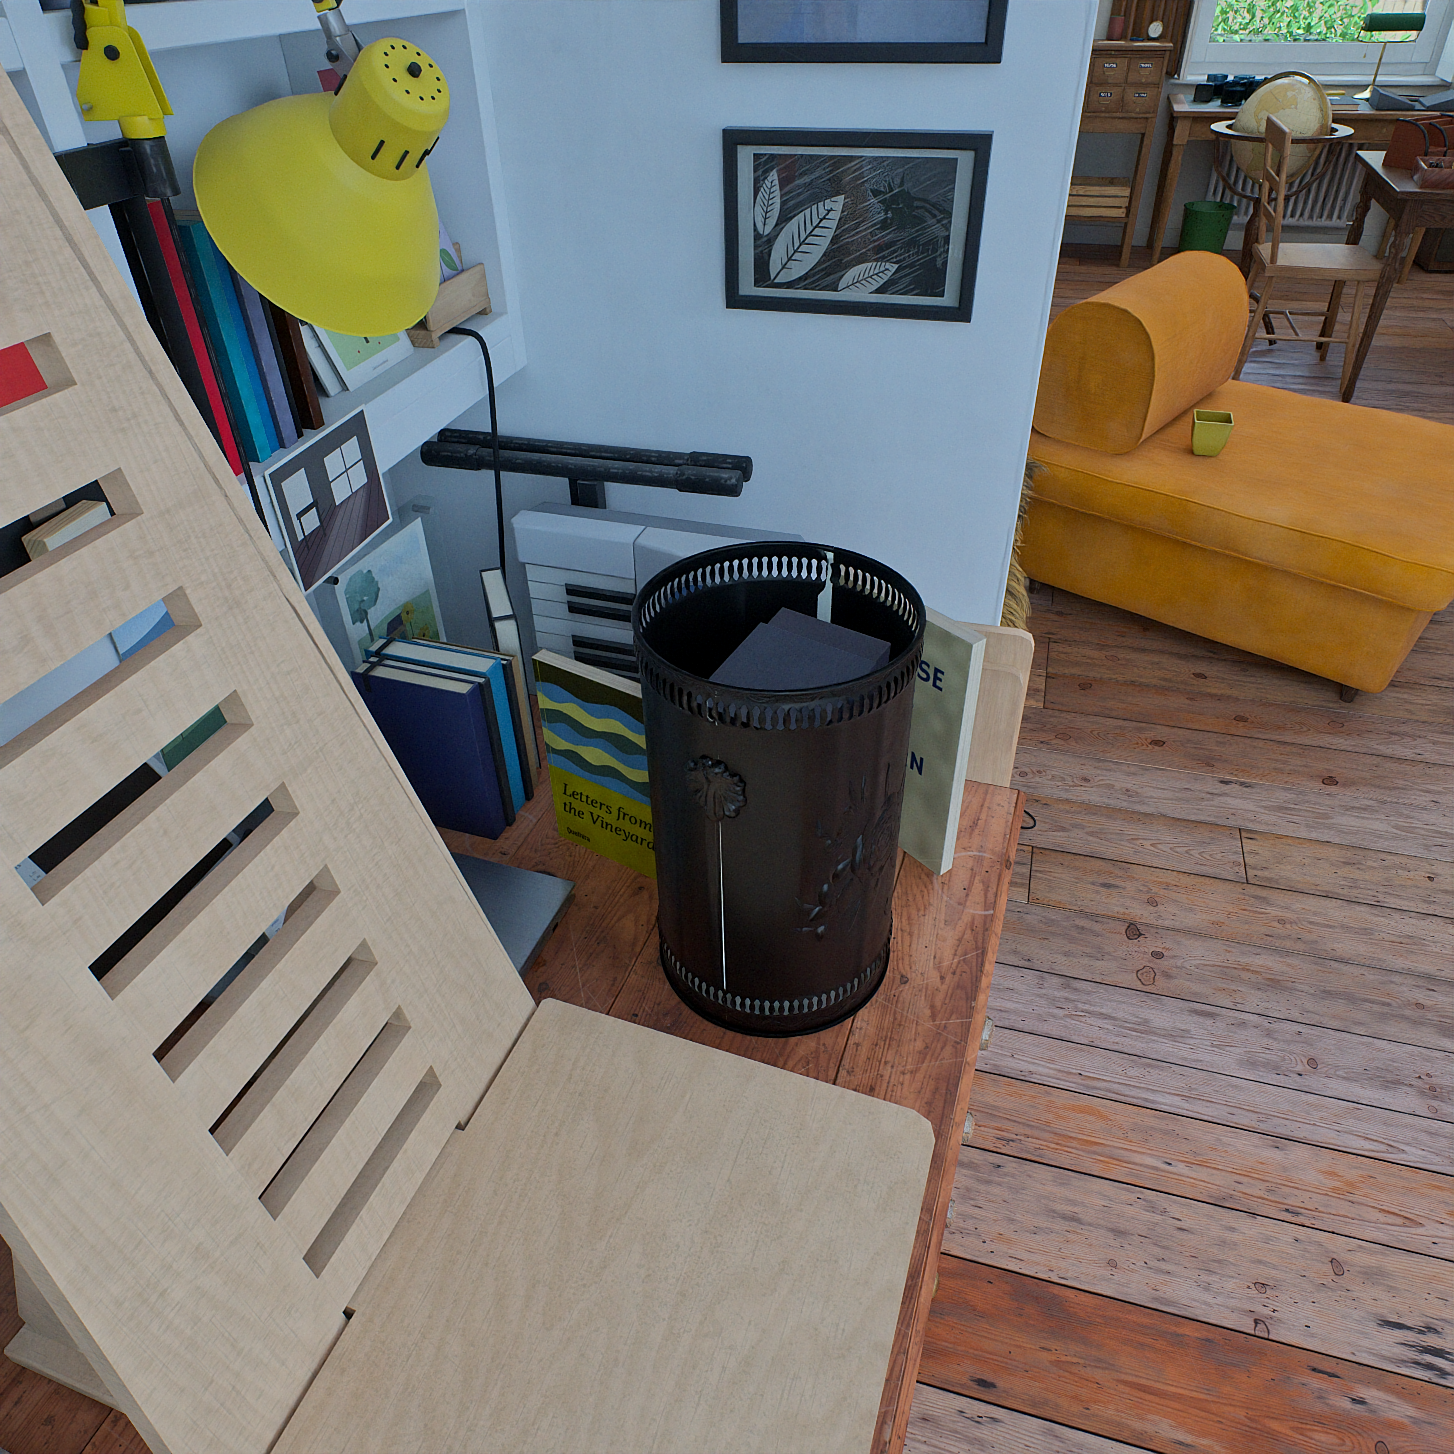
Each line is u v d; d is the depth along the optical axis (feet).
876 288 3.581
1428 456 8.306
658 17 3.329
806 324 3.760
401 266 2.357
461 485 4.576
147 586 1.563
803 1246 2.138
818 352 3.807
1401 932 6.324
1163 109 18.523
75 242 1.438
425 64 2.110
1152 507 8.110
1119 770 7.589
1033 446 8.664
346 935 1.983
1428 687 8.315
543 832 3.513
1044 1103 5.462
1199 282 8.581
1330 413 9.061
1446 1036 5.733
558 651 4.282
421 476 4.607
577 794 3.315
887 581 2.579
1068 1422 4.298
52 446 1.421
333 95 2.198
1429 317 15.898
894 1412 2.120
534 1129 2.336
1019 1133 5.330
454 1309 2.034
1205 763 7.630
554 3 3.388
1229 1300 4.663
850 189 3.424
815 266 3.594
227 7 2.448
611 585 4.002
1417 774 7.482
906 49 3.135
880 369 3.780
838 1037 2.839
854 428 3.935
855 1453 1.851
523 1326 2.011
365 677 3.234
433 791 3.447
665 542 3.811
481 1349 1.978
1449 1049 5.667
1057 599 9.524
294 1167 1.936
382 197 2.224
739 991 2.762
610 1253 2.122
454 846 3.470
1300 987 6.017
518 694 3.440
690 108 3.456
